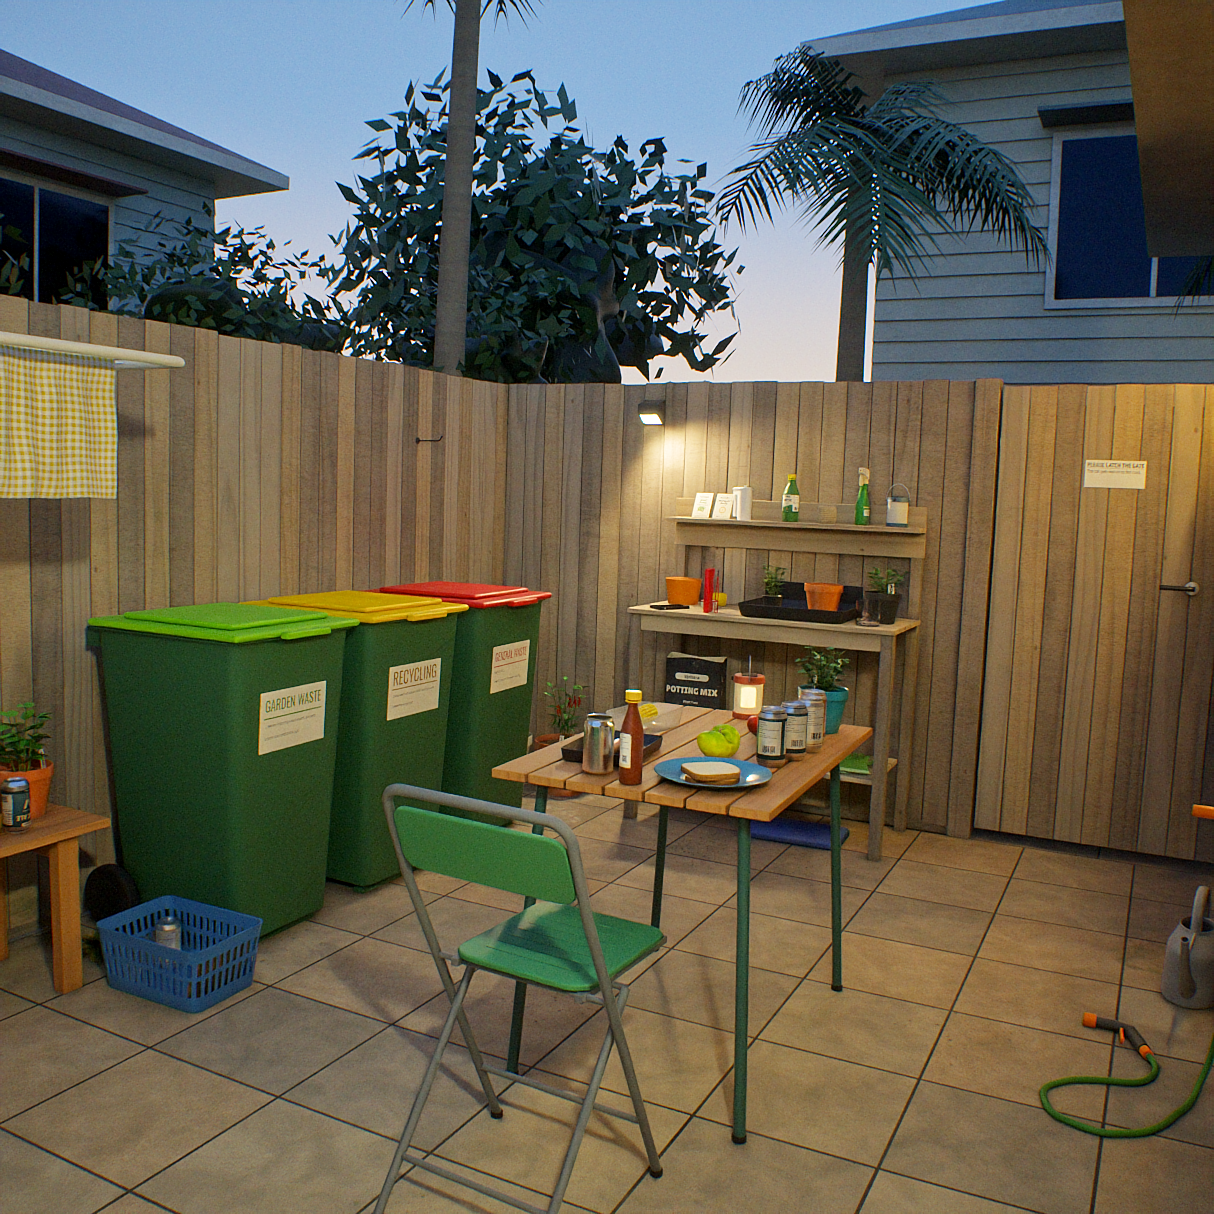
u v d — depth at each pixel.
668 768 2.413
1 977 2.880
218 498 3.692
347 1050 2.600
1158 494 4.012
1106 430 4.076
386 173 12.193
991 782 4.362
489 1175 2.138
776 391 4.648
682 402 4.836
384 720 3.546
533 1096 2.431
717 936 3.366
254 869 3.089
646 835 4.343
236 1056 2.546
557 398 5.114
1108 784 4.164
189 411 3.552
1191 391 3.935
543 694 5.267
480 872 1.907
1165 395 3.976
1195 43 3.177
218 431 3.668
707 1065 2.591
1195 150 4.151
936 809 4.469
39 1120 2.240
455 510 4.919
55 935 2.803
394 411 4.486
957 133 6.015
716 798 2.234
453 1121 2.320
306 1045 2.614
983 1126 2.352
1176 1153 2.252
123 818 3.201
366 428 4.339
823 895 3.742
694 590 4.660
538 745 4.851
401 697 3.607
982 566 4.303
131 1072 2.450
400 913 3.459
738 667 4.813
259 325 5.132
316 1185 2.080
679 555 4.838
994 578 4.300
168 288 4.643
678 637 4.869
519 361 7.074
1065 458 4.149
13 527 3.029
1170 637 4.029
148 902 3.016
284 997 2.857
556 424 5.127
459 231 6.282
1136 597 4.073
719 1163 2.202
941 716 4.433
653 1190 2.107
